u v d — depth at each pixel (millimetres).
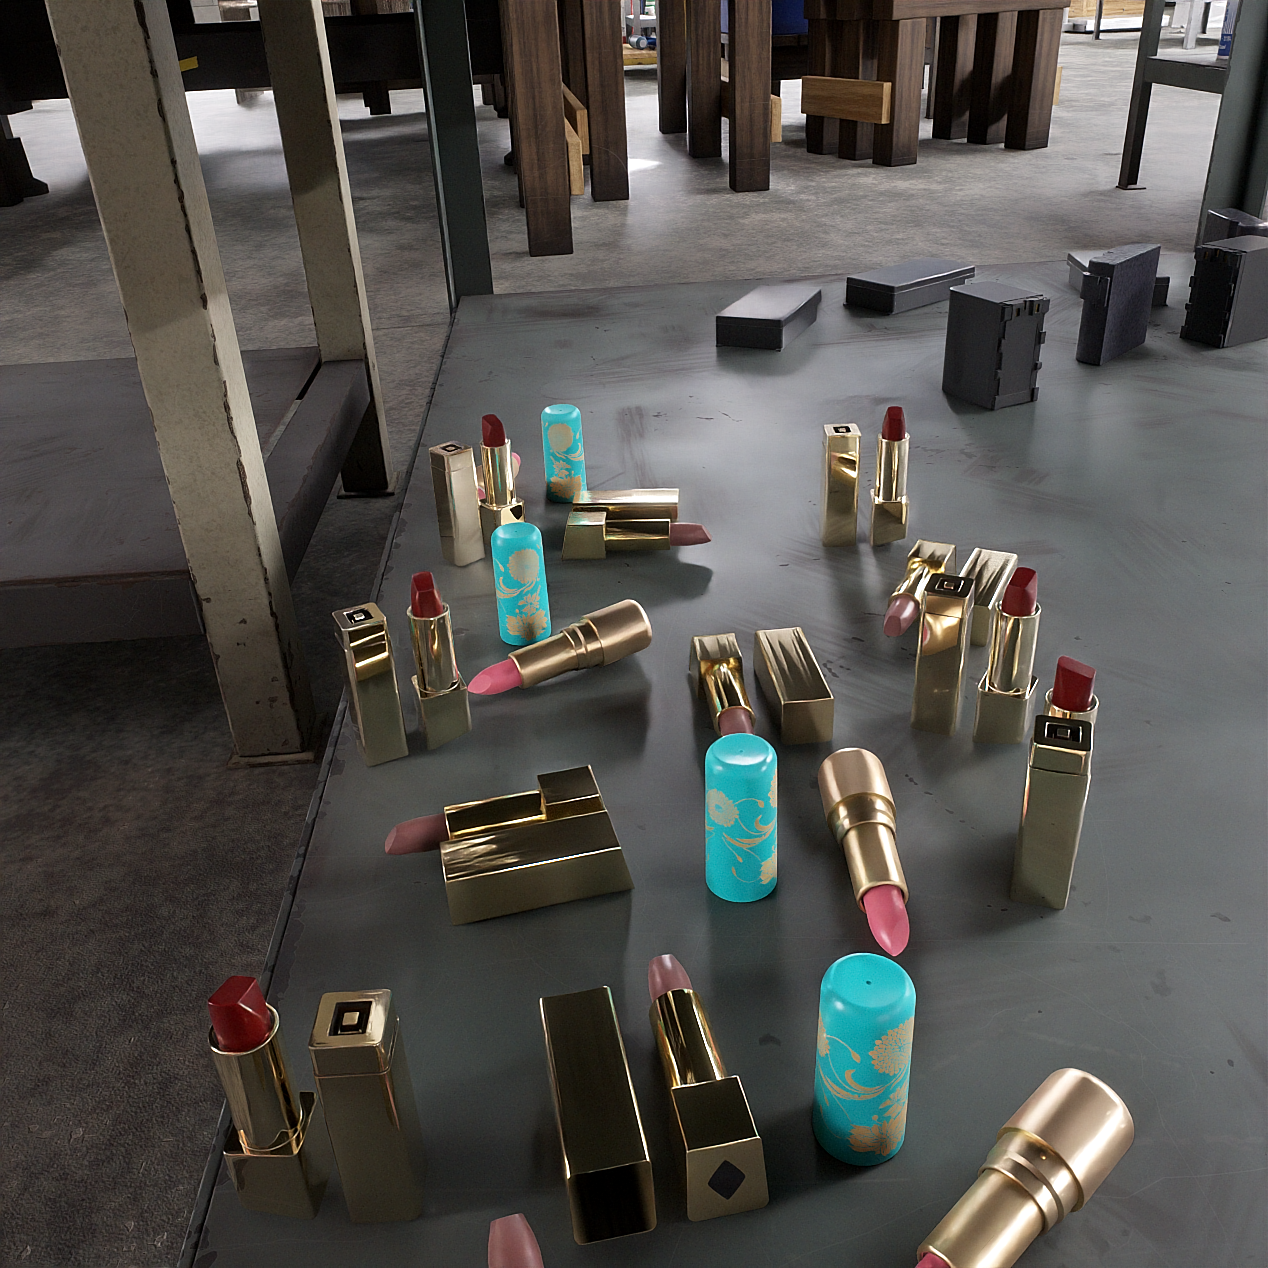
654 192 2805
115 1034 589
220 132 4511
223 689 763
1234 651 506
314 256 1087
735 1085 296
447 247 1106
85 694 881
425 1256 281
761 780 361
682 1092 295
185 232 626
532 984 356
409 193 2960
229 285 2108
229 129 4598
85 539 771
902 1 2805
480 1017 345
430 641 446
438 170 1074
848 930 370
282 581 762
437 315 1849
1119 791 425
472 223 1122
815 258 2090
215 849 713
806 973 355
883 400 818
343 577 1037
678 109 3795
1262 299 885
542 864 375
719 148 3281
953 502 658
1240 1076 316
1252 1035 327
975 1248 259
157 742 819
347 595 1006
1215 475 675
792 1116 311
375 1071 264
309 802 751
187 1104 550
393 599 584
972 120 3286
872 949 362
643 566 604
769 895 385
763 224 2391
